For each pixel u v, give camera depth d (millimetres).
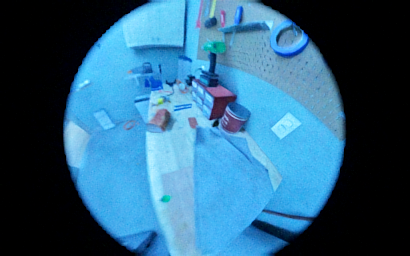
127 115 1309
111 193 553
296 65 127
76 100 473
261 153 347
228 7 169
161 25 456
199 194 206
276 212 271
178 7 349
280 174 276
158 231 467
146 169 902
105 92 770
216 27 300
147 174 864
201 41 482
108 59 509
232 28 214
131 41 441
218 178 247
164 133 339
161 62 970
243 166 289
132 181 748
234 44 277
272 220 307
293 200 207
